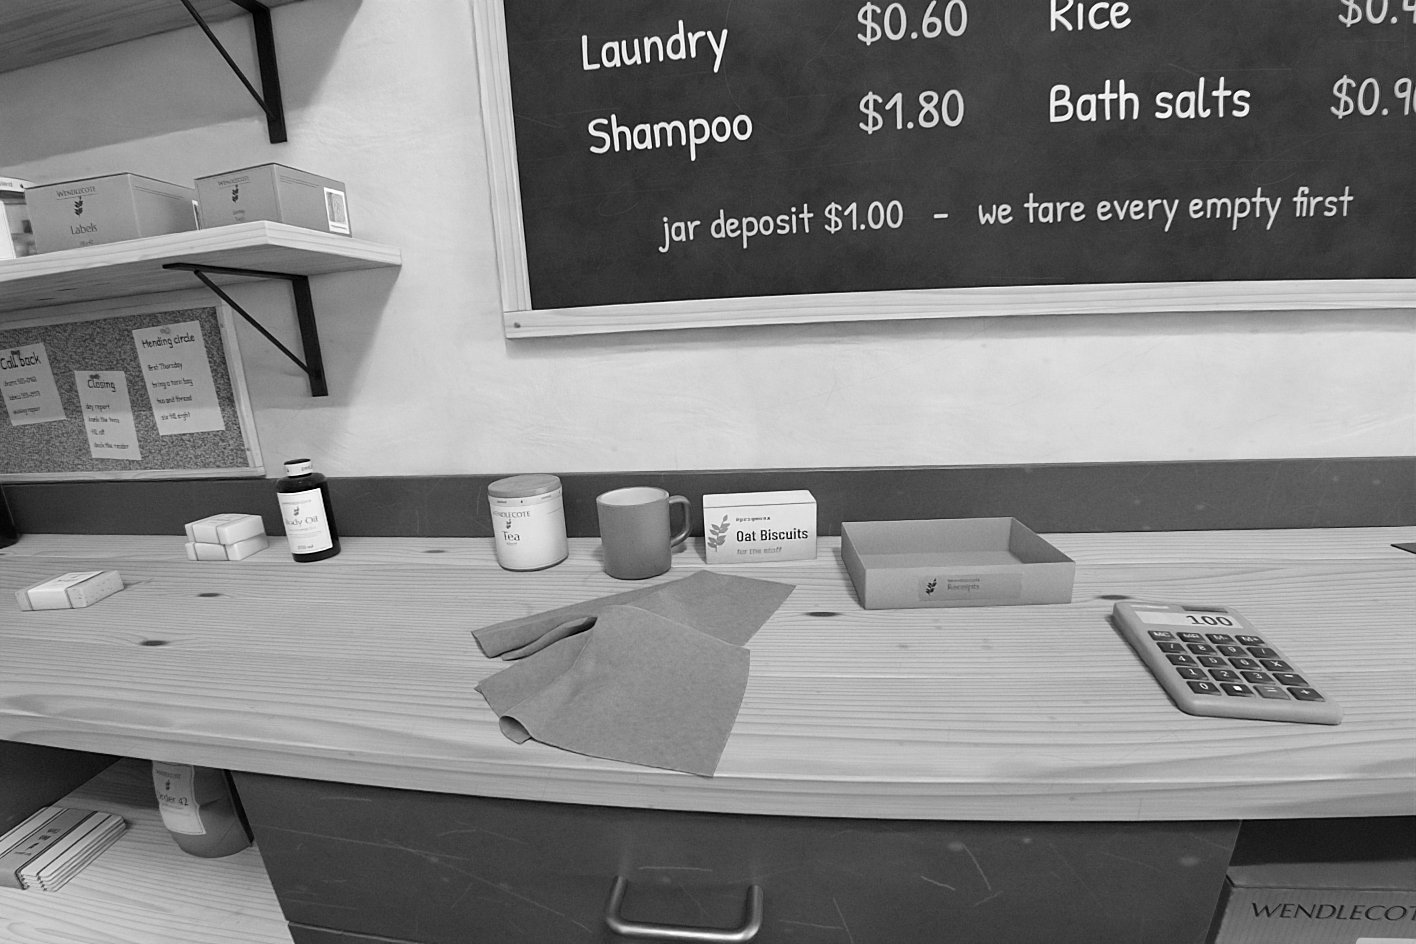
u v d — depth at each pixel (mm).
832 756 364
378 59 694
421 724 412
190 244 551
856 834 365
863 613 550
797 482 746
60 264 574
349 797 411
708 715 410
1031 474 709
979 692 419
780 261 688
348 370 800
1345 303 611
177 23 697
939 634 503
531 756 376
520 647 508
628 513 629
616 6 639
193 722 416
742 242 687
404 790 402
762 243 685
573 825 390
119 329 818
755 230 682
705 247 694
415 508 821
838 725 393
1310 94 574
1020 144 626
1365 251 604
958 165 639
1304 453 677
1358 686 384
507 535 680
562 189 696
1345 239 604
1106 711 386
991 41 604
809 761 361
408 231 743
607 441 781
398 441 817
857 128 642
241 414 820
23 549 849
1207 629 447
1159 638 439
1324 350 646
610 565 657
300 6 688
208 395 824
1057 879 357
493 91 668
